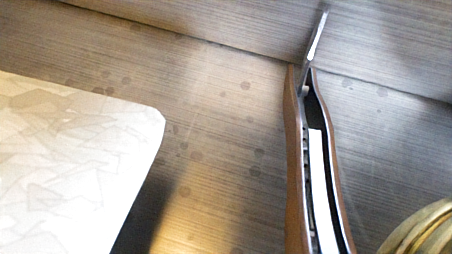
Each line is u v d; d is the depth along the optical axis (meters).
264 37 0.165
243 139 0.155
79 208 0.083
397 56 0.149
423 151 0.156
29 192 0.079
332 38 0.151
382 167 0.151
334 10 0.137
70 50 0.176
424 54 0.144
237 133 0.157
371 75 0.166
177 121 0.158
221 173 0.147
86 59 0.173
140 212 0.137
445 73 0.150
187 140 0.154
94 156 0.091
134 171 0.095
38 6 0.190
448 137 0.160
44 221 0.078
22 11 0.188
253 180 0.146
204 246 0.132
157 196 0.141
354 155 0.154
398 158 0.154
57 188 0.083
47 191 0.081
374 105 0.168
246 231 0.135
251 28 0.162
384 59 0.154
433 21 0.128
